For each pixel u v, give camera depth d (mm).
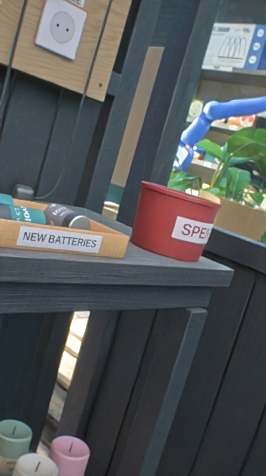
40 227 515
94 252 575
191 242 716
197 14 1071
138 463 787
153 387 780
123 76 993
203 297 772
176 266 666
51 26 806
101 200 1052
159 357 777
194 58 1105
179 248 712
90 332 1206
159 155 1121
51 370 1099
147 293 671
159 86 1124
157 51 1459
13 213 516
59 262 519
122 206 1169
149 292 673
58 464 805
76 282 544
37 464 774
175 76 1095
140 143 1148
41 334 1085
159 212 707
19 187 725
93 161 1019
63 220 603
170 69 1106
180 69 1088
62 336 1092
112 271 579
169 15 4990
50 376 1103
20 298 523
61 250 542
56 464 807
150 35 1009
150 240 716
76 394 1221
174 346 760
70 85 879
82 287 582
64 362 1904
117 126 1022
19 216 520
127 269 597
